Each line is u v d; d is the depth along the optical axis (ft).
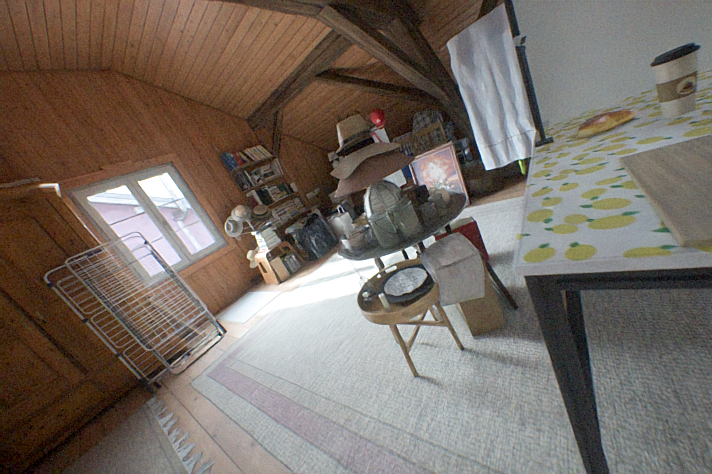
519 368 3.315
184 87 11.090
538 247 1.497
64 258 7.059
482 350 3.787
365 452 3.228
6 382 6.085
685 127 2.032
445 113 14.645
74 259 7.059
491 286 3.771
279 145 14.047
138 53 9.303
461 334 4.224
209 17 8.248
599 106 3.879
